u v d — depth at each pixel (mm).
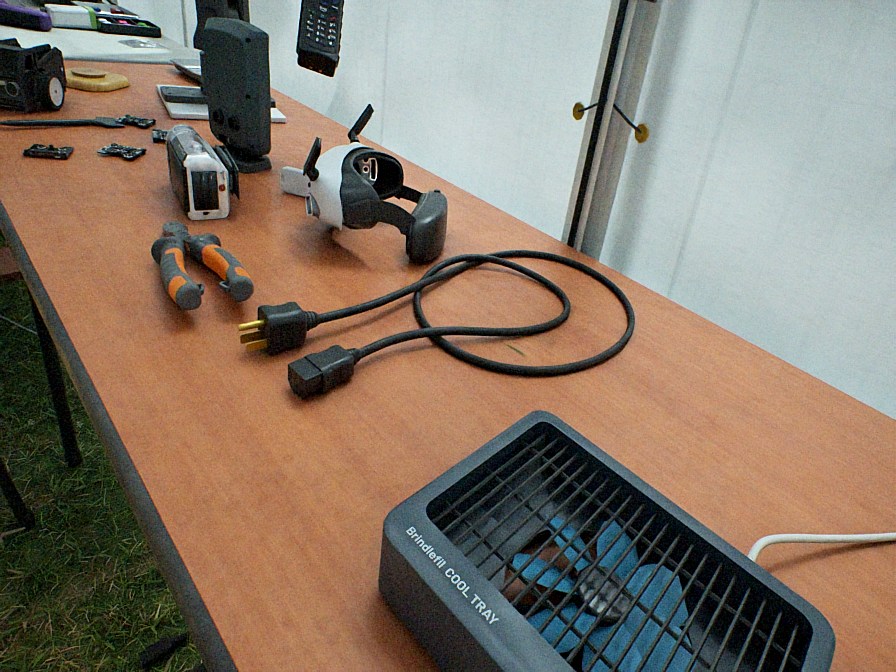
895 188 510
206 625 258
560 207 787
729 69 590
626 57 662
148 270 505
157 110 936
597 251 757
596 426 432
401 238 670
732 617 291
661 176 670
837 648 306
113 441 338
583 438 344
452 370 460
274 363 426
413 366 455
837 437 480
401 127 1002
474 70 849
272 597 273
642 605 261
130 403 364
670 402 479
